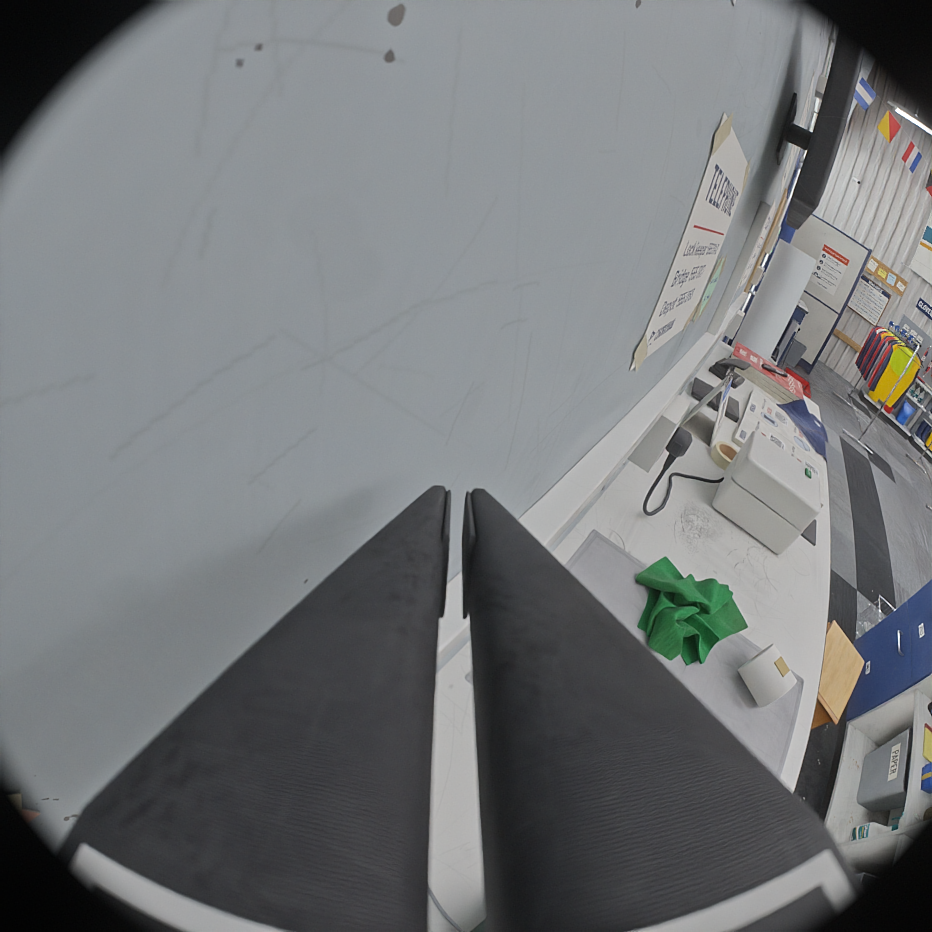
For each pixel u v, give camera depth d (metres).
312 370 0.074
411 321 0.088
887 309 4.043
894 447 3.838
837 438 3.295
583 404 0.241
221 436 0.064
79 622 0.051
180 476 0.061
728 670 0.440
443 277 0.087
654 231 0.174
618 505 0.626
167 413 0.053
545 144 0.081
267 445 0.075
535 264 0.113
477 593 0.059
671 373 0.486
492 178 0.077
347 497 0.107
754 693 0.395
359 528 0.121
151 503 0.057
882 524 2.374
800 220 0.446
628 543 0.574
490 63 0.054
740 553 0.598
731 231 0.371
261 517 0.084
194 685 0.090
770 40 0.141
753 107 0.195
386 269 0.073
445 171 0.067
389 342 0.087
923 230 2.934
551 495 0.290
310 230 0.055
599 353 0.211
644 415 0.394
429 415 0.117
